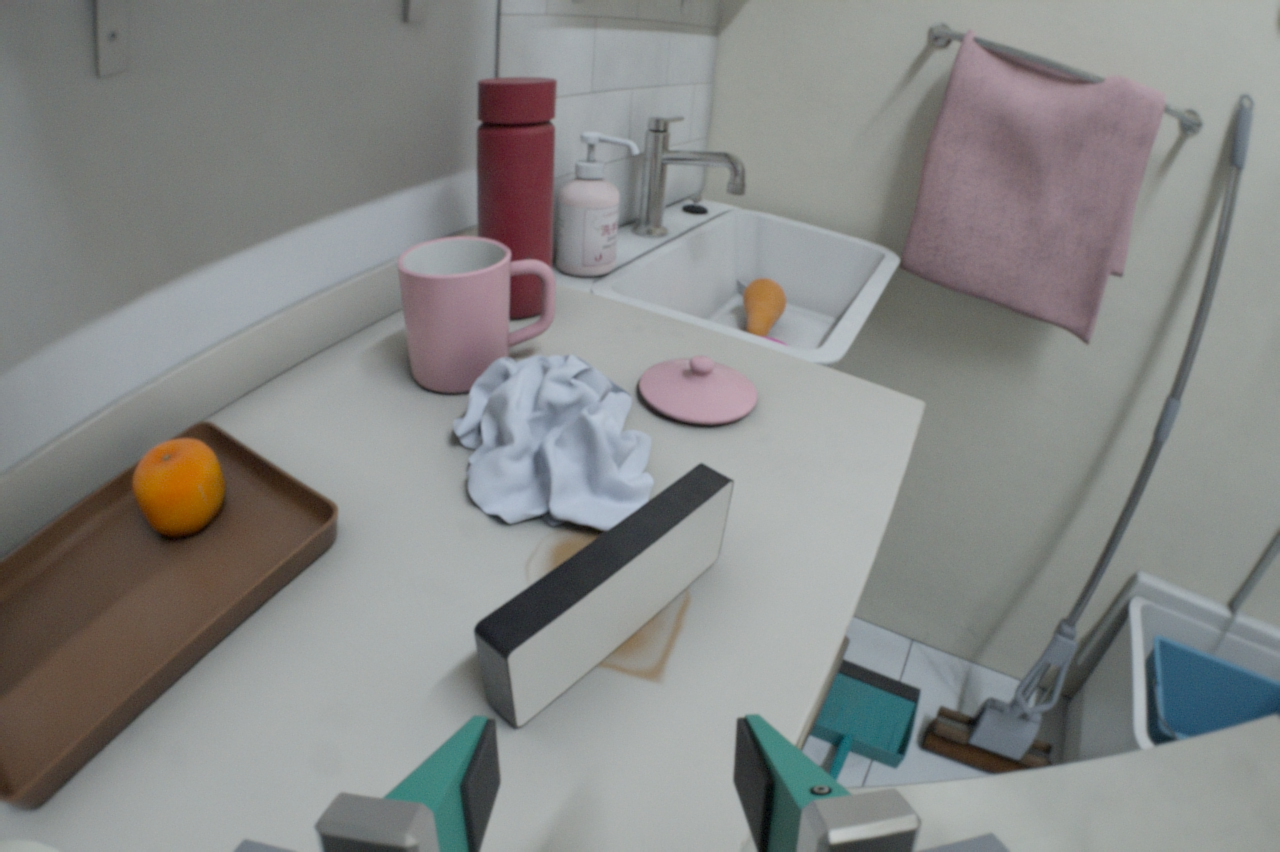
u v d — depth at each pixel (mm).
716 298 1008
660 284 850
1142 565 980
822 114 960
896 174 947
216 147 374
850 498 416
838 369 1168
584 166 698
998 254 844
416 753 252
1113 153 679
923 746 1106
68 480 332
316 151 457
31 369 296
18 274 268
